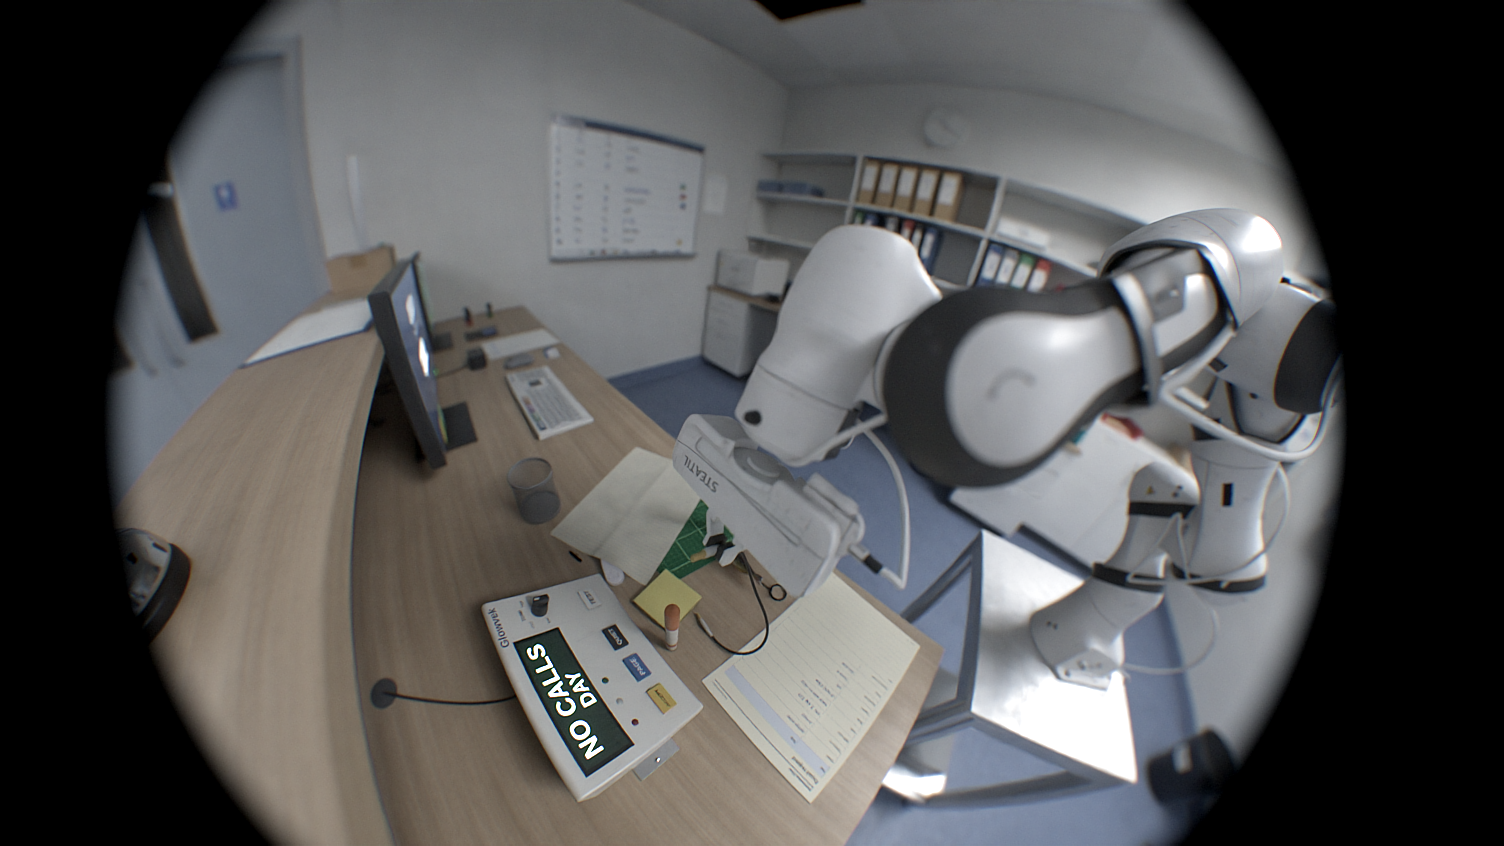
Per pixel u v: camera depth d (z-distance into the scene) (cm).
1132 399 10.2
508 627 30.5
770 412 23.0
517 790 21.1
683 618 43.9
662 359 268.5
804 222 250.2
